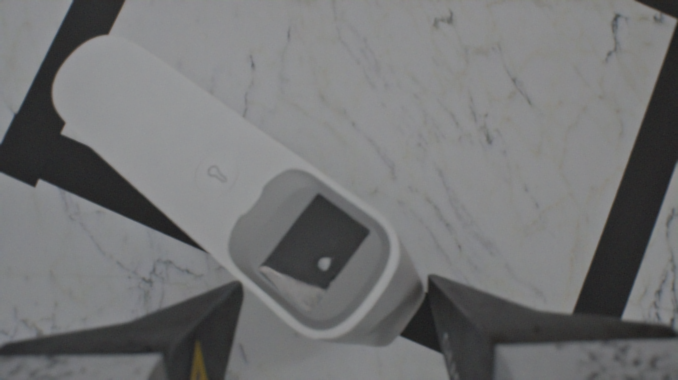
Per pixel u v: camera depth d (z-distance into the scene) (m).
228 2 0.301
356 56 0.301
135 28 0.298
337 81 0.299
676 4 0.309
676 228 0.299
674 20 0.308
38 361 0.078
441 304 0.120
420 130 0.298
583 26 0.306
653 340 0.076
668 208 0.299
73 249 0.288
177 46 0.298
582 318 0.090
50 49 0.295
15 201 0.289
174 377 0.083
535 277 0.294
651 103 0.303
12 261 0.286
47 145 0.291
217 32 0.299
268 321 0.288
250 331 0.287
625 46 0.306
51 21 0.297
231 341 0.125
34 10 0.297
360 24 0.302
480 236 0.295
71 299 0.286
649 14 0.308
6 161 0.290
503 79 0.302
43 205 0.289
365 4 0.303
